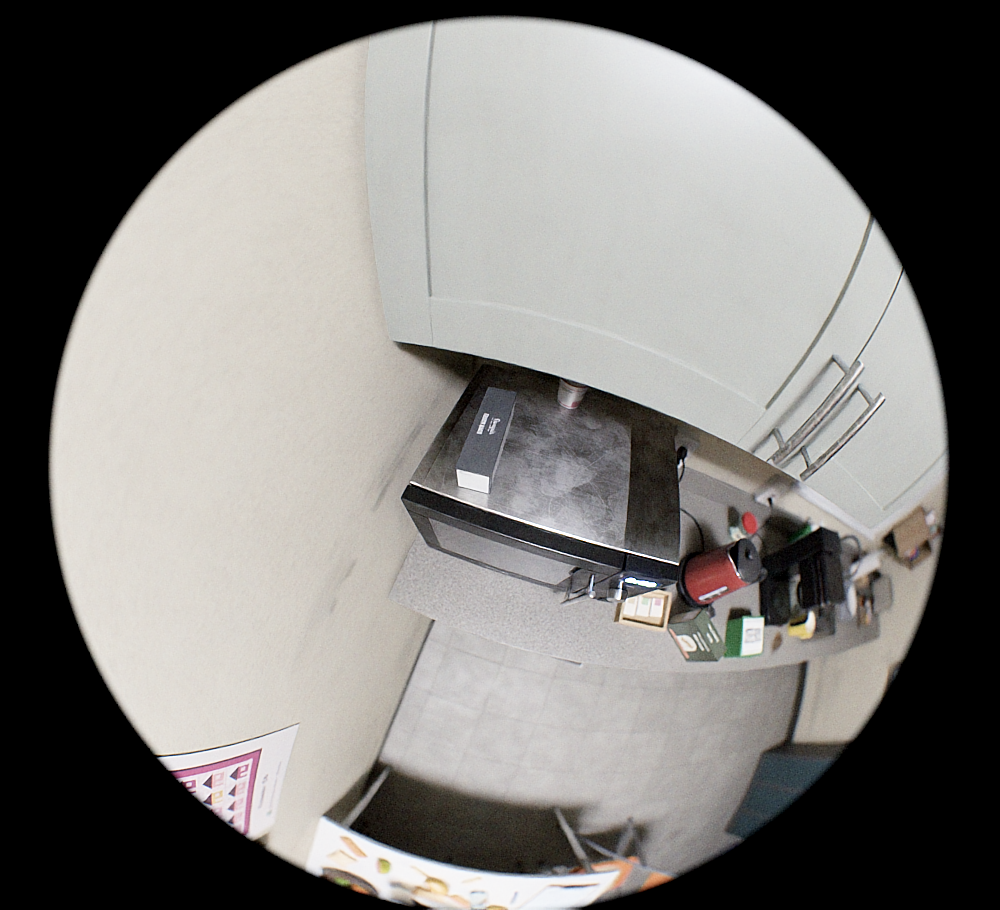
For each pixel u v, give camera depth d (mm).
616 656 522
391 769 732
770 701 790
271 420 197
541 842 431
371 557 480
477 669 1176
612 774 751
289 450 231
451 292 255
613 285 199
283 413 210
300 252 146
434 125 98
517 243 194
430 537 559
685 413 268
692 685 1051
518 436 505
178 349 81
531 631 561
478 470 393
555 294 227
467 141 113
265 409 186
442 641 1250
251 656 179
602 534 406
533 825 539
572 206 150
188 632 99
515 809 630
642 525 418
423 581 612
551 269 207
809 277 85
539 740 935
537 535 403
